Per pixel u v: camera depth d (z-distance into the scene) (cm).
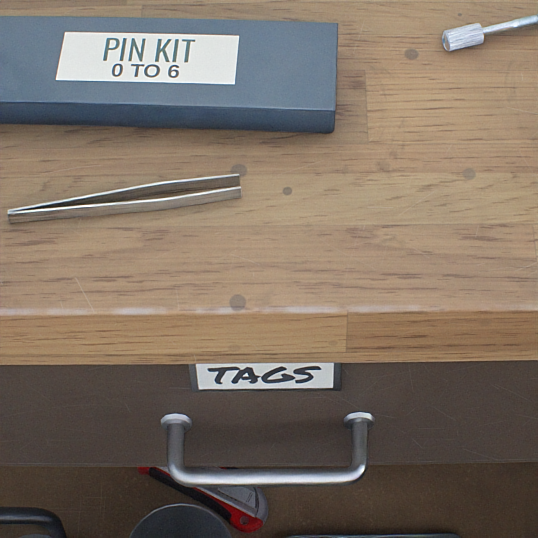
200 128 67.2
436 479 132.9
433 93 68.7
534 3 72.2
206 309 61.9
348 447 76.0
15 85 66.3
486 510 131.2
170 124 67.0
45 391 71.0
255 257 63.3
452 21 71.4
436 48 70.3
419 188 65.5
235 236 64.0
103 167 66.1
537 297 62.3
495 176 66.0
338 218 64.6
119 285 62.5
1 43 67.8
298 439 75.2
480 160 66.5
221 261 63.2
